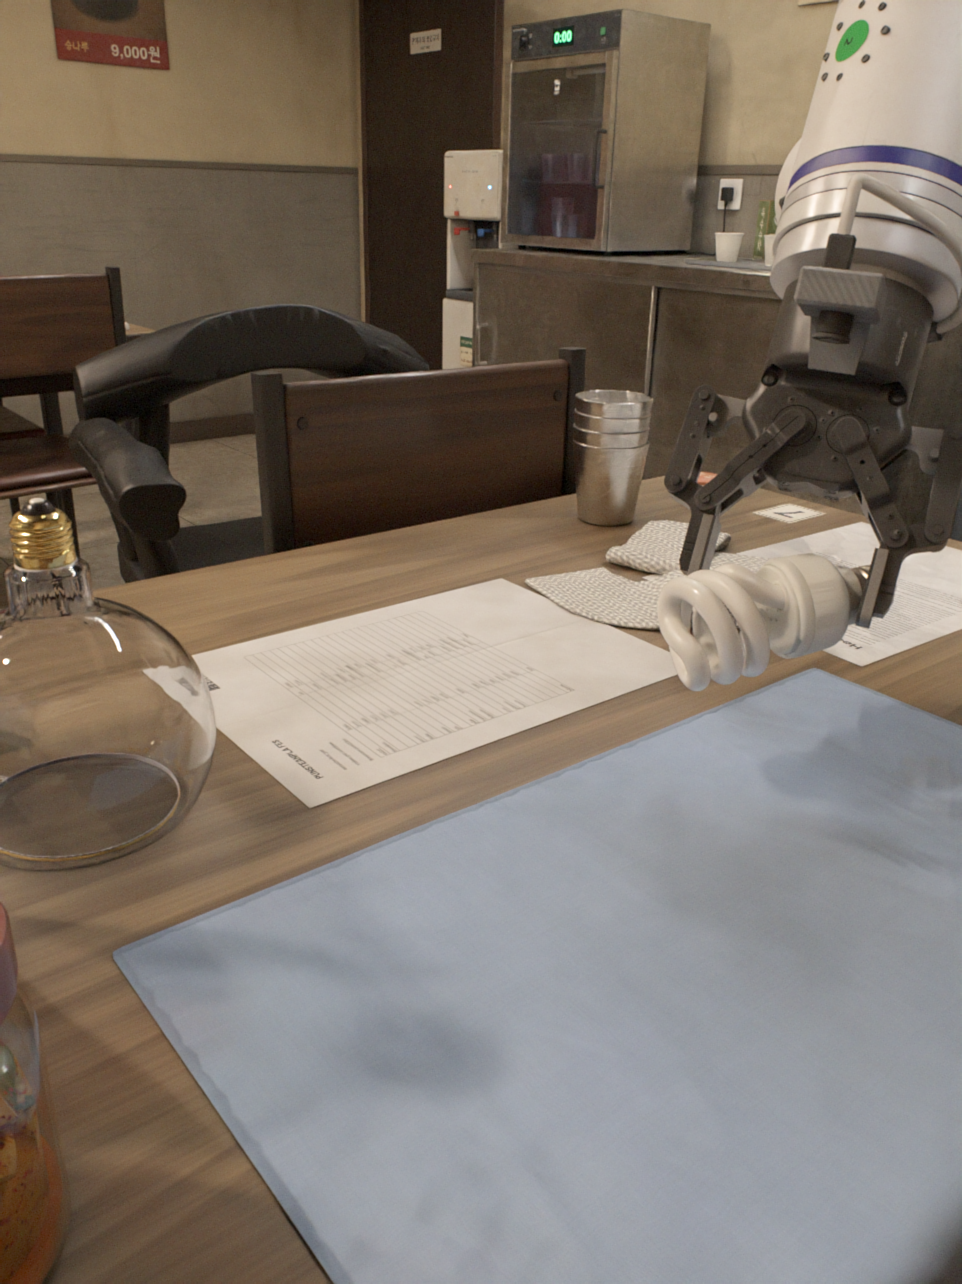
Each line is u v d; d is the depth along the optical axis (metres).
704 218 3.240
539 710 0.631
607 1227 0.314
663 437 2.905
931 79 0.494
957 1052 0.382
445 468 1.041
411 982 0.410
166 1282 0.297
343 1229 0.312
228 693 0.643
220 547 1.820
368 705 0.632
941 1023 0.396
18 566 0.458
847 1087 0.366
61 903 0.452
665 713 0.632
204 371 1.774
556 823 0.516
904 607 0.805
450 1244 0.308
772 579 0.529
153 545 1.522
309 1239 0.309
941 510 0.502
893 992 0.411
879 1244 0.309
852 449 0.514
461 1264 0.302
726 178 3.145
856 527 1.002
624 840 0.504
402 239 4.458
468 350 3.647
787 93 2.931
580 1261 0.304
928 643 0.742
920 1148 0.341
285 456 0.931
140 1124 0.346
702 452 0.559
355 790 0.542
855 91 0.510
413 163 4.283
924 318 0.514
